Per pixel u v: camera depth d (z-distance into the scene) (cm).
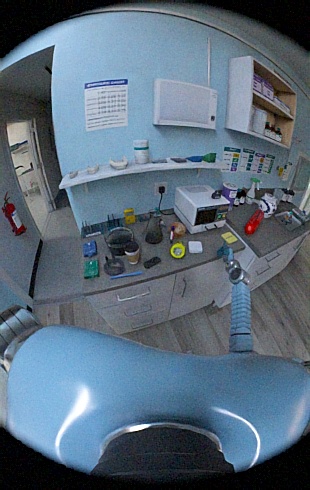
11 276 107.6
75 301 145.9
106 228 92.5
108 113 54.7
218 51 33.1
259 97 48.6
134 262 72.3
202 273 86.4
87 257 75.7
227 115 68.9
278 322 124.3
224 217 88.5
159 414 5.3
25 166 308.2
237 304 44.9
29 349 7.1
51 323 122.5
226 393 5.8
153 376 7.4
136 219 99.1
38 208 289.8
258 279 126.6
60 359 7.0
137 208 100.3
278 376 6.0
